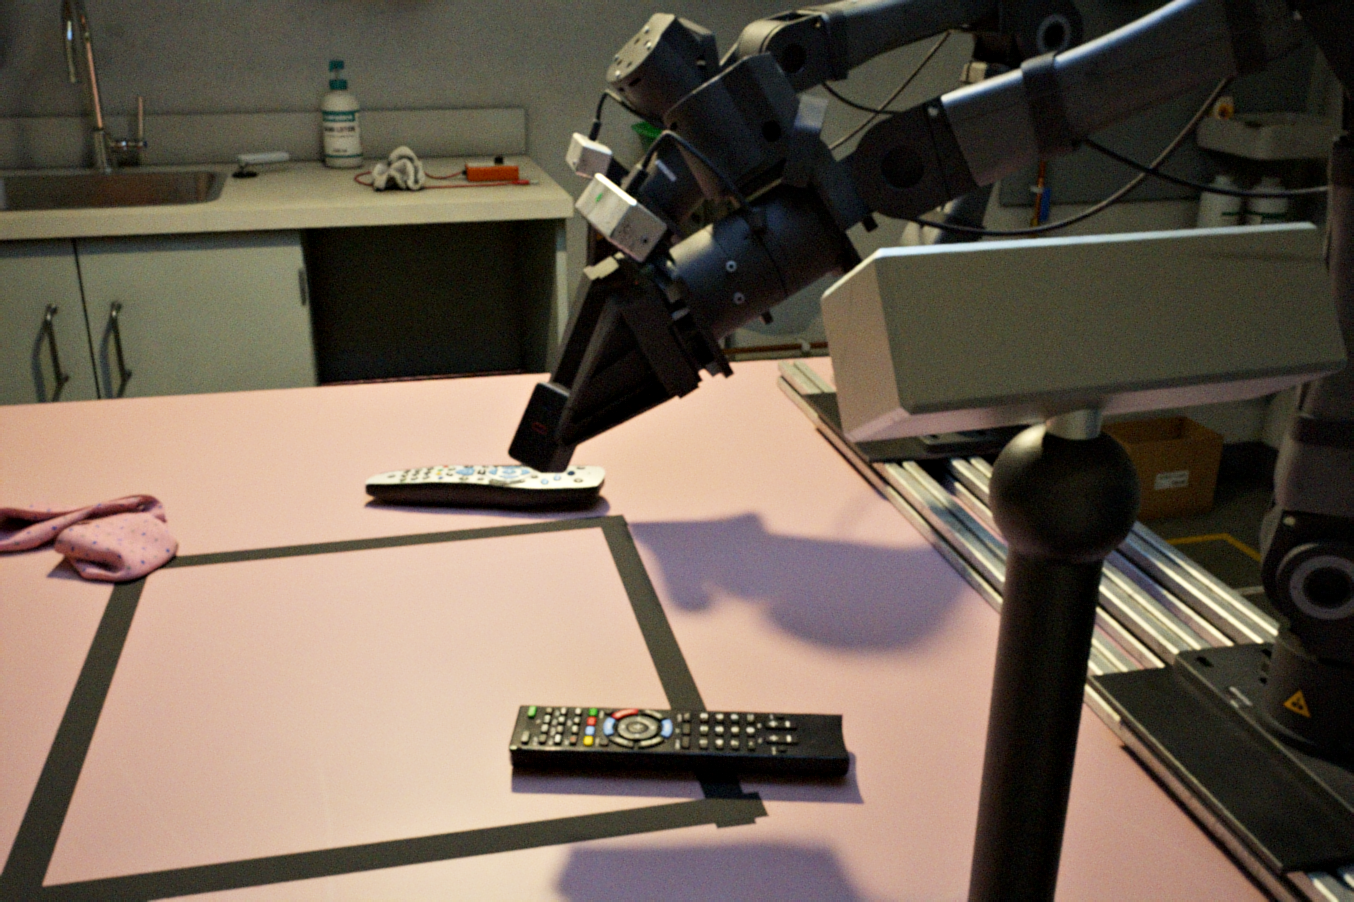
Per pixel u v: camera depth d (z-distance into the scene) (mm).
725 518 1130
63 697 849
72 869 691
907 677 883
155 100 2371
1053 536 233
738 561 1050
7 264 1942
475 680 874
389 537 1086
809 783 769
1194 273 224
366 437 1310
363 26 2417
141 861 697
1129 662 846
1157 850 714
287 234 2031
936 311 209
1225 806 693
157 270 2000
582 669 889
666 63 1022
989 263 213
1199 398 240
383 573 1024
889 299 208
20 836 716
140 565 1009
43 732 811
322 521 1116
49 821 728
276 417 1364
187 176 2309
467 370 2705
